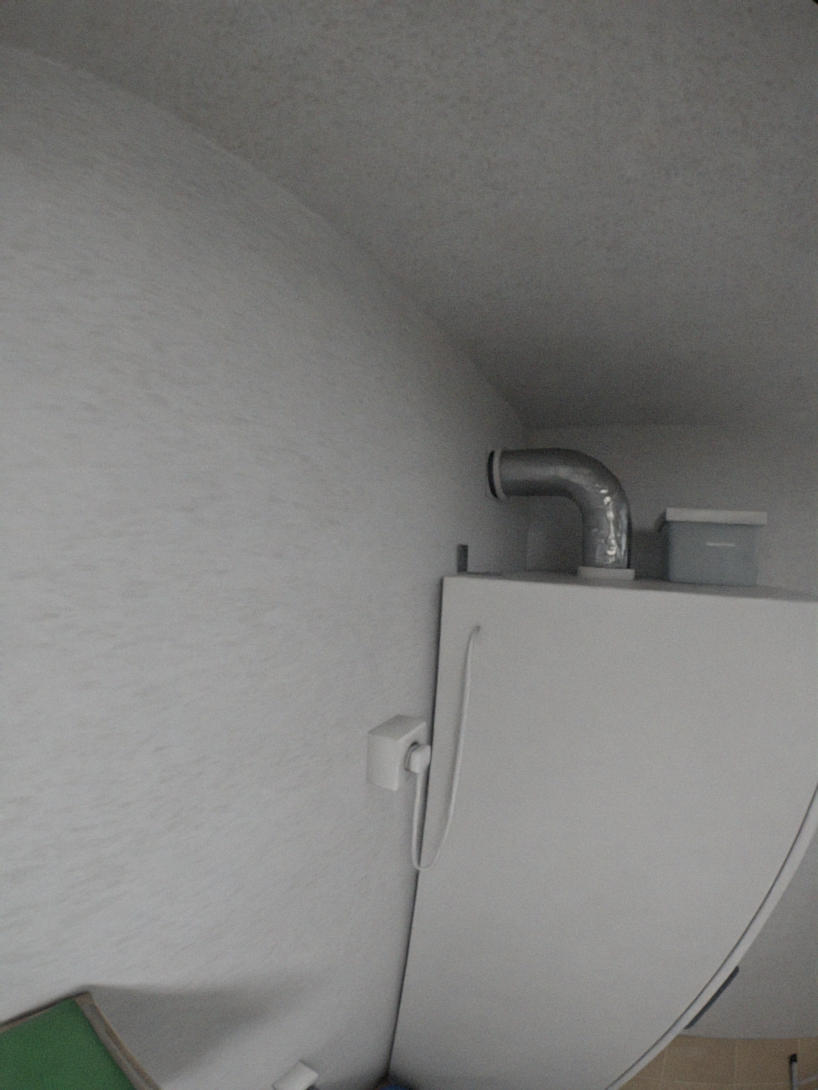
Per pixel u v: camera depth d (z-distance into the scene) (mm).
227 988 275
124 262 193
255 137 216
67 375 182
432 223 344
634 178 217
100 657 218
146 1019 188
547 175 246
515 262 396
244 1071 264
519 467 750
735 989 546
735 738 348
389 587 502
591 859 443
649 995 341
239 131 205
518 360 672
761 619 338
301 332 344
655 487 890
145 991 198
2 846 143
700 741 375
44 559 186
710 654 375
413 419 529
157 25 77
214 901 280
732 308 353
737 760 343
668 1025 300
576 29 85
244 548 316
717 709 366
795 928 494
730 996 547
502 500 882
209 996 253
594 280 398
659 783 401
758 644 339
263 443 323
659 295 387
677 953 336
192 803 273
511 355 656
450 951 567
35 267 144
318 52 132
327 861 421
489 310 518
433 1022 581
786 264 228
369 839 499
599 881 432
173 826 256
